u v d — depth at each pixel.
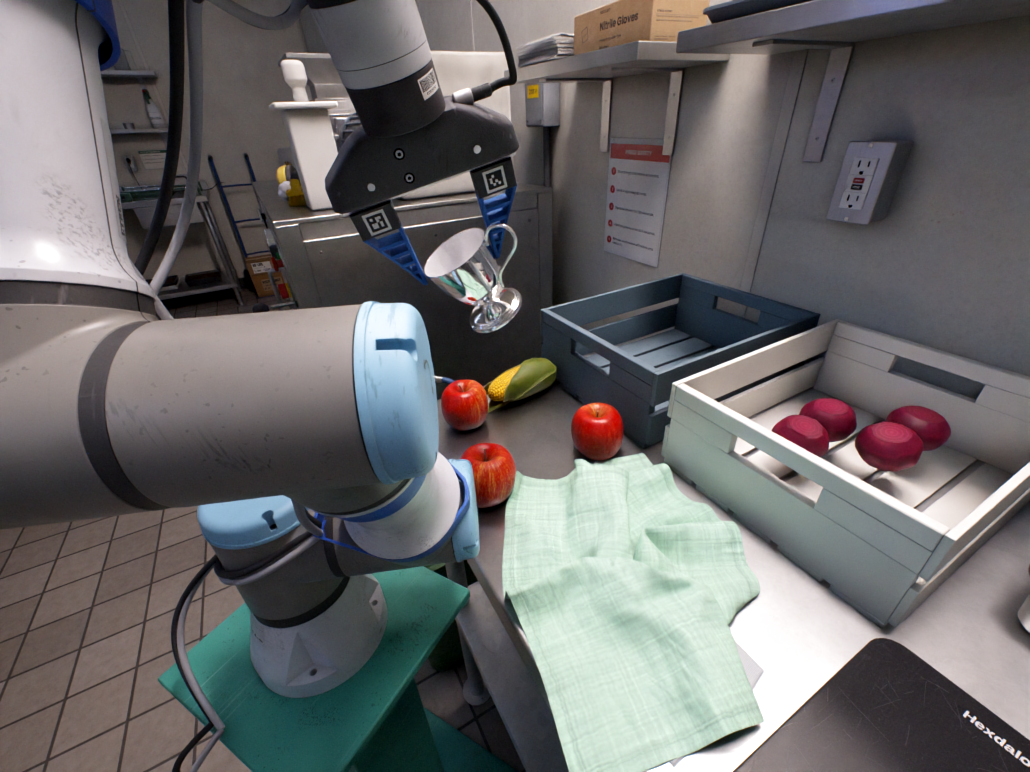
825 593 0.452
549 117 1.243
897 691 0.359
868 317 0.738
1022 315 0.586
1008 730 0.336
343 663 0.419
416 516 0.294
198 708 0.414
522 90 1.375
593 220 1.263
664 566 0.466
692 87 0.889
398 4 0.263
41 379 0.145
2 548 1.711
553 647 0.414
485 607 0.988
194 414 0.147
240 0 3.555
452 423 0.697
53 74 0.163
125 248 0.187
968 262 0.615
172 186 0.250
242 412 0.148
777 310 0.779
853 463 0.602
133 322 0.171
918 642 0.408
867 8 0.464
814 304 0.806
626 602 0.418
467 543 0.369
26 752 1.142
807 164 0.750
